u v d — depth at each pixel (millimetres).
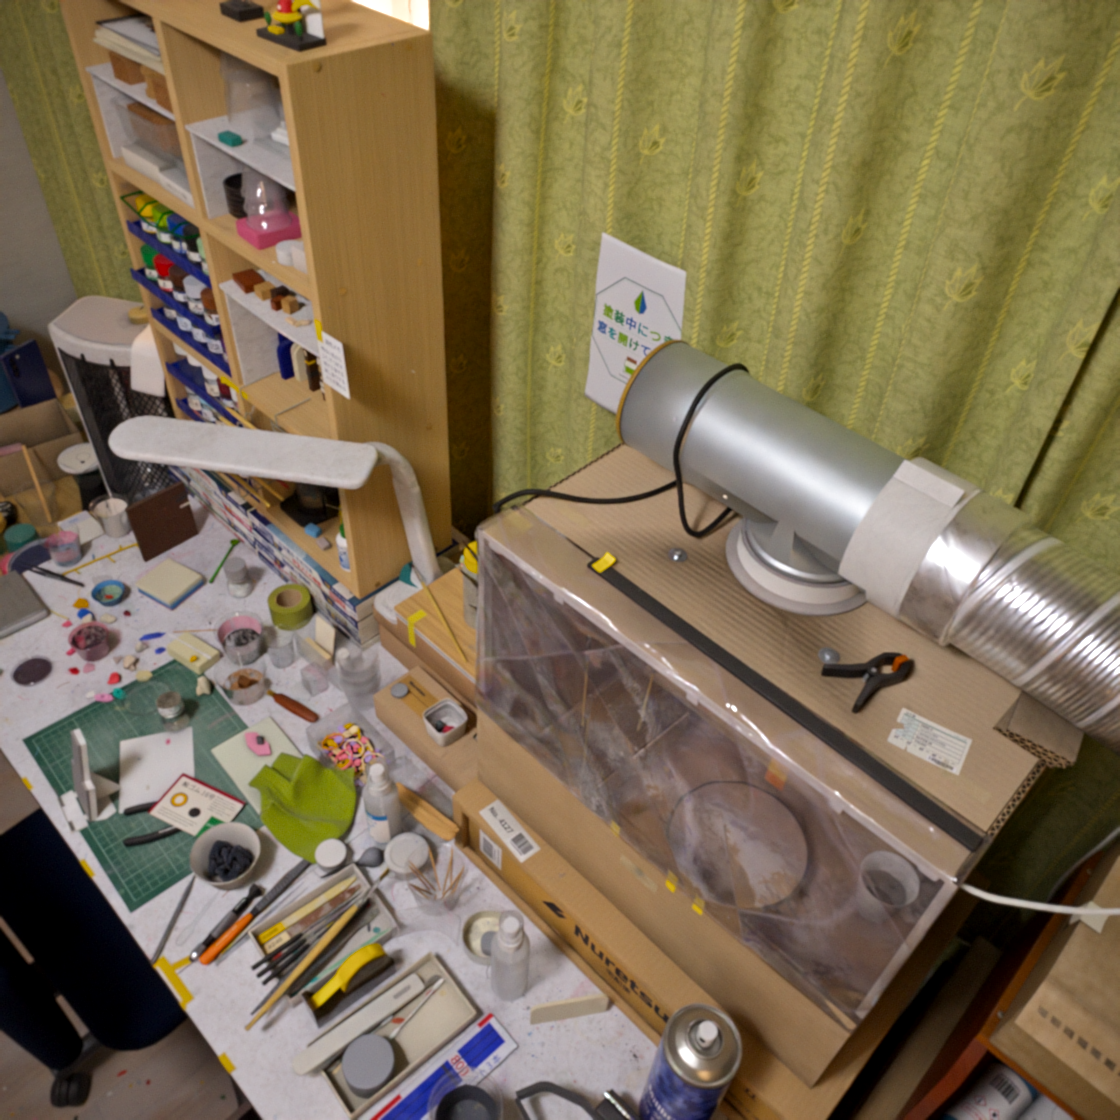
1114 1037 645
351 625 1287
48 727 1194
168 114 995
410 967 987
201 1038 1595
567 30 990
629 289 1035
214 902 1045
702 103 870
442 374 1142
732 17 806
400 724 1182
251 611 1354
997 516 640
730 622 734
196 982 983
